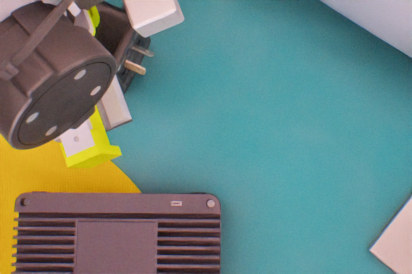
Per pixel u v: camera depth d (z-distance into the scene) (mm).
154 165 610
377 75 618
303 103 616
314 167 606
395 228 589
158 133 614
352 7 566
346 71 620
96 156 462
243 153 610
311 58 622
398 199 600
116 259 552
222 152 610
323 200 601
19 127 362
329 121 612
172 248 553
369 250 588
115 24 552
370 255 592
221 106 617
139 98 620
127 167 610
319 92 617
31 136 380
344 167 605
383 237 588
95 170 608
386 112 613
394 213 598
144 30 438
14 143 372
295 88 618
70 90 373
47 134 393
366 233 595
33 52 351
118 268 552
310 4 631
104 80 394
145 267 551
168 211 558
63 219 559
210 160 609
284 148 609
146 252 553
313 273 591
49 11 373
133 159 611
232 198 603
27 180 609
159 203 559
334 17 628
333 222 598
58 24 370
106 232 556
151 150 612
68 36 367
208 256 551
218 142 612
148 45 622
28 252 567
